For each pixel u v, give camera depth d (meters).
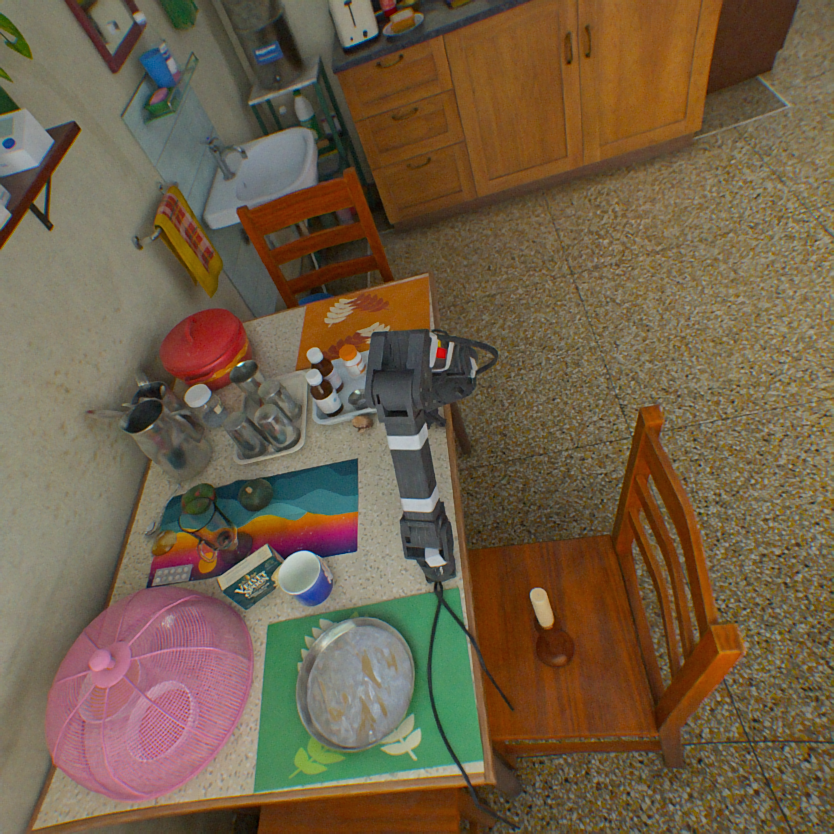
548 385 2.171
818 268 2.134
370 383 0.831
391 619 0.996
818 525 1.605
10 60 1.345
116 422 1.381
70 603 1.145
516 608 1.259
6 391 1.109
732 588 1.570
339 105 2.948
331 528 1.148
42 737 1.038
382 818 1.098
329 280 1.993
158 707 0.883
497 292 2.574
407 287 1.547
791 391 1.869
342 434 1.295
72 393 1.268
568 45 2.399
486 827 1.412
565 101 2.564
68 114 1.473
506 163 2.778
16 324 1.166
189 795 0.924
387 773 0.858
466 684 0.897
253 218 1.807
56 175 1.376
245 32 2.452
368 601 1.031
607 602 1.212
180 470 1.321
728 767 1.353
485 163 2.766
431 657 0.934
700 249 2.366
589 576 1.255
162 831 1.262
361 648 0.979
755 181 2.512
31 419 1.149
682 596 0.892
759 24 2.809
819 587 1.516
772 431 1.806
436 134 2.660
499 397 2.205
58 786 0.999
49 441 1.180
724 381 1.962
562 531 1.805
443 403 1.129
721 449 1.818
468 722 0.865
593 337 2.250
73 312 1.325
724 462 1.790
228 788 0.912
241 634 1.066
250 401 1.449
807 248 2.206
